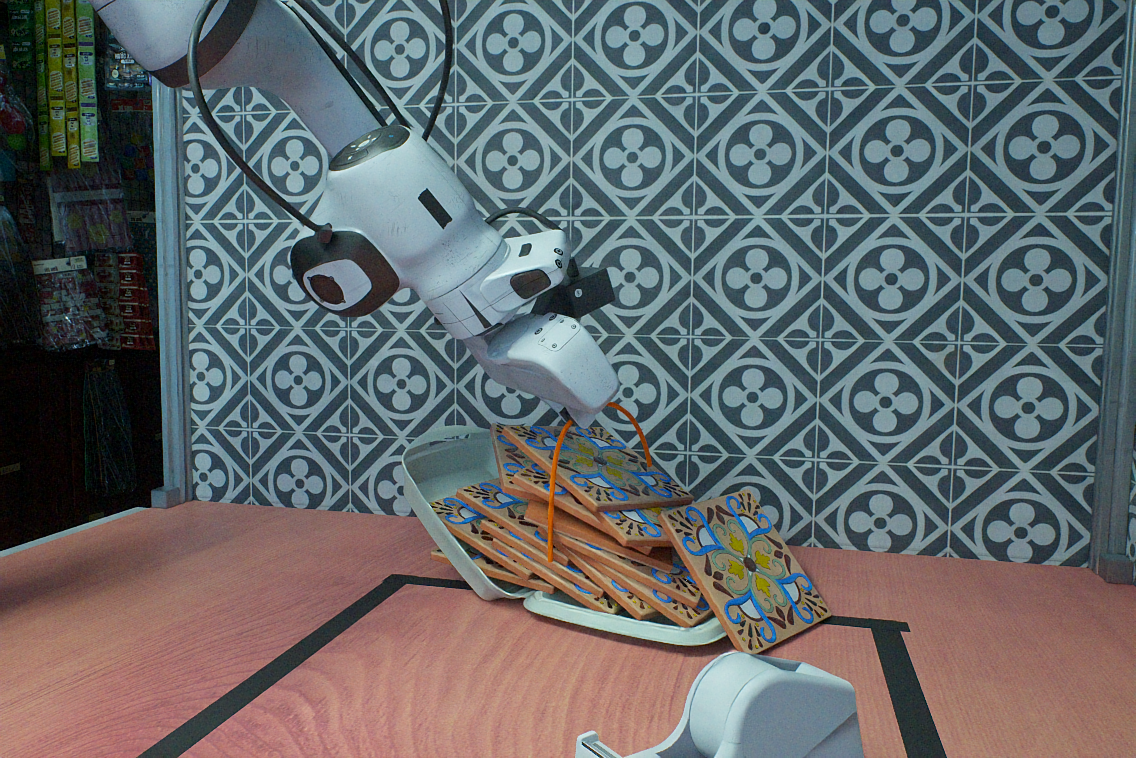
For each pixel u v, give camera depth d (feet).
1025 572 3.487
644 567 2.829
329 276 2.482
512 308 2.480
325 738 2.131
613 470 3.015
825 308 3.710
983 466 3.617
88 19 9.678
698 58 3.744
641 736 2.158
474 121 3.999
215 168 4.328
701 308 3.831
